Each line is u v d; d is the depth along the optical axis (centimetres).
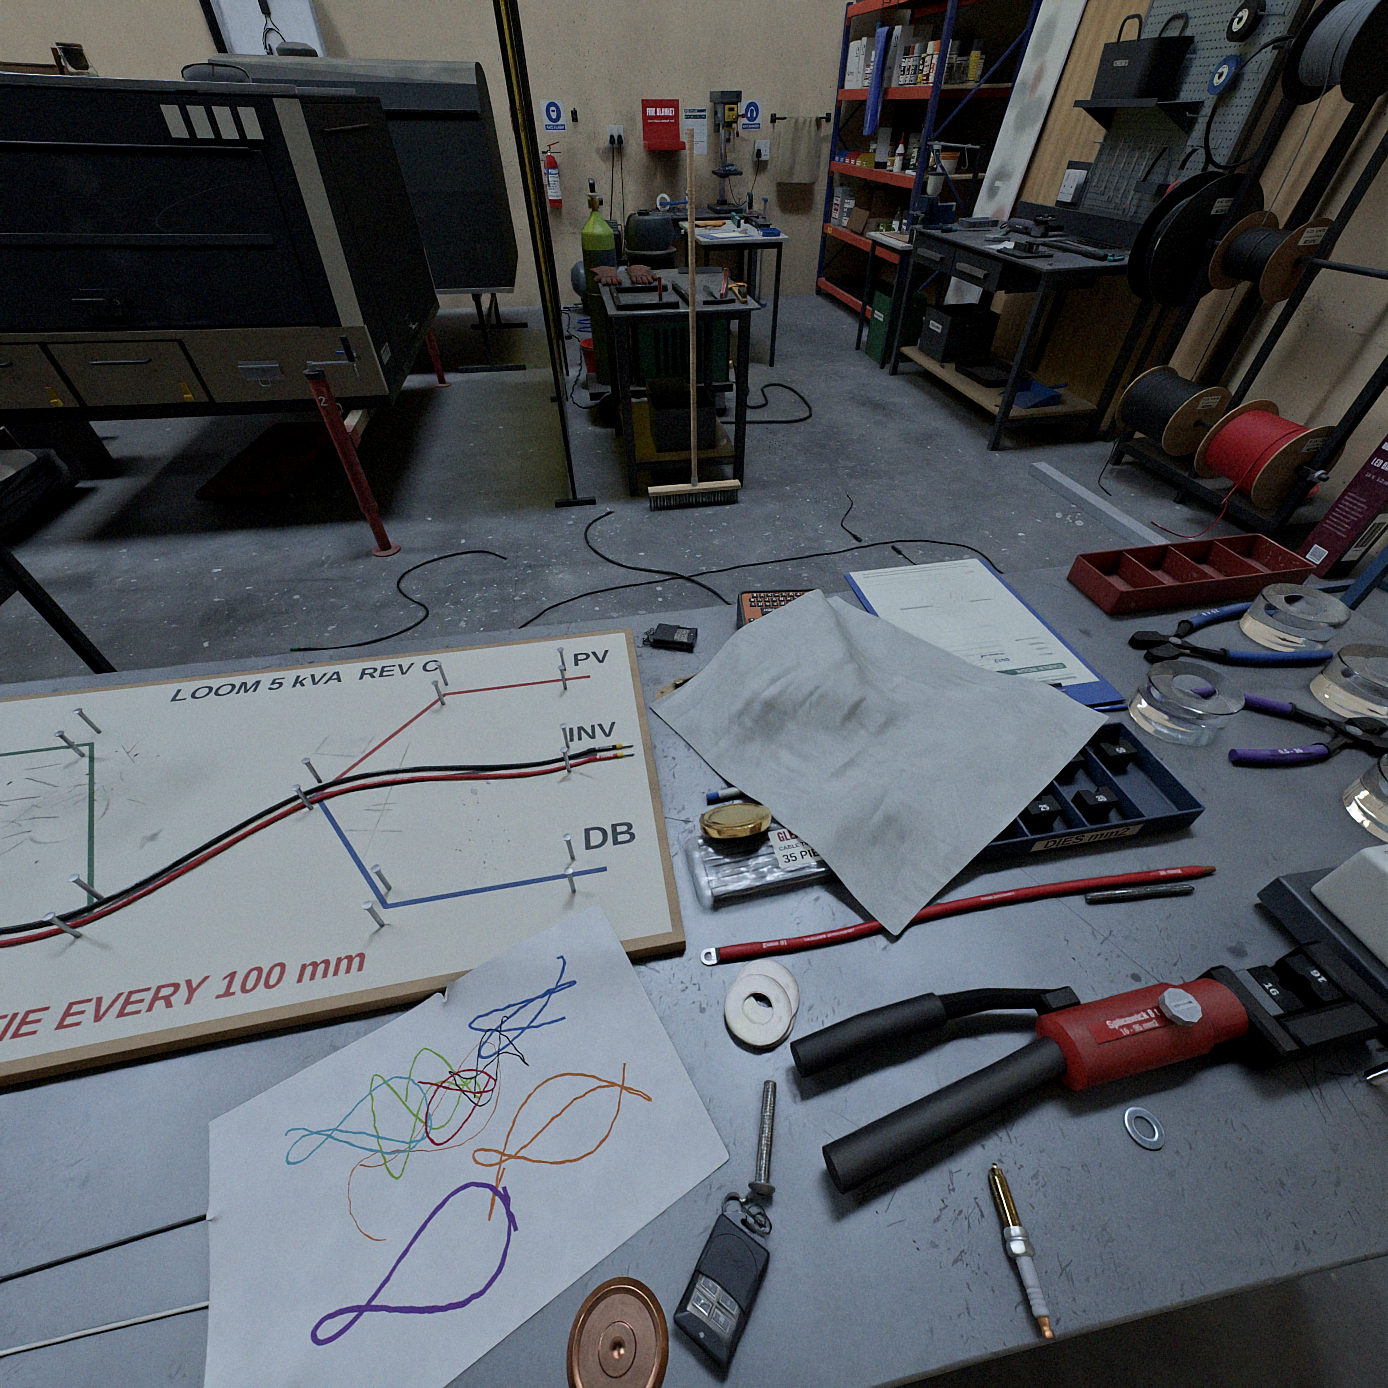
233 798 62.5
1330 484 280.1
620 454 352.5
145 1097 45.4
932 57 421.7
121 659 221.1
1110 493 313.6
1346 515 245.4
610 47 507.7
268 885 55.5
